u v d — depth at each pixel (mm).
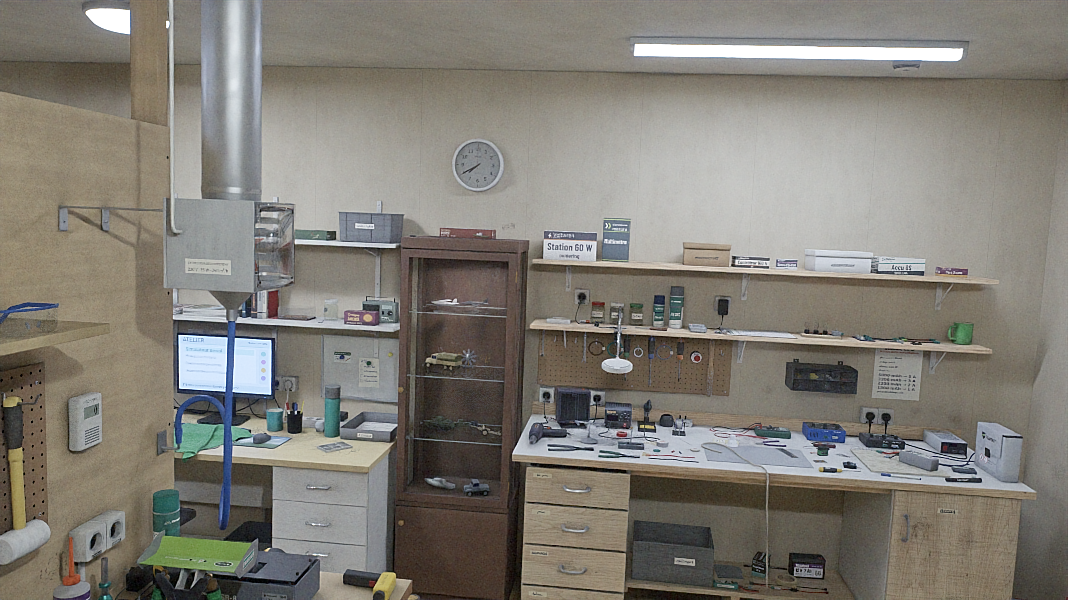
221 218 1631
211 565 1617
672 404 3815
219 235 1635
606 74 3704
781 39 2923
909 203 3601
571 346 3811
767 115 3637
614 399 3846
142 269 1998
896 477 3083
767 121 3639
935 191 3583
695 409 3804
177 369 3893
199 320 3787
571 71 3716
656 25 2801
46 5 2861
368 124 3859
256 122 1696
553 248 3593
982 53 3029
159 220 2060
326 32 3113
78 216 1755
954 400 3660
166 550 1668
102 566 1743
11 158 1556
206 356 3867
